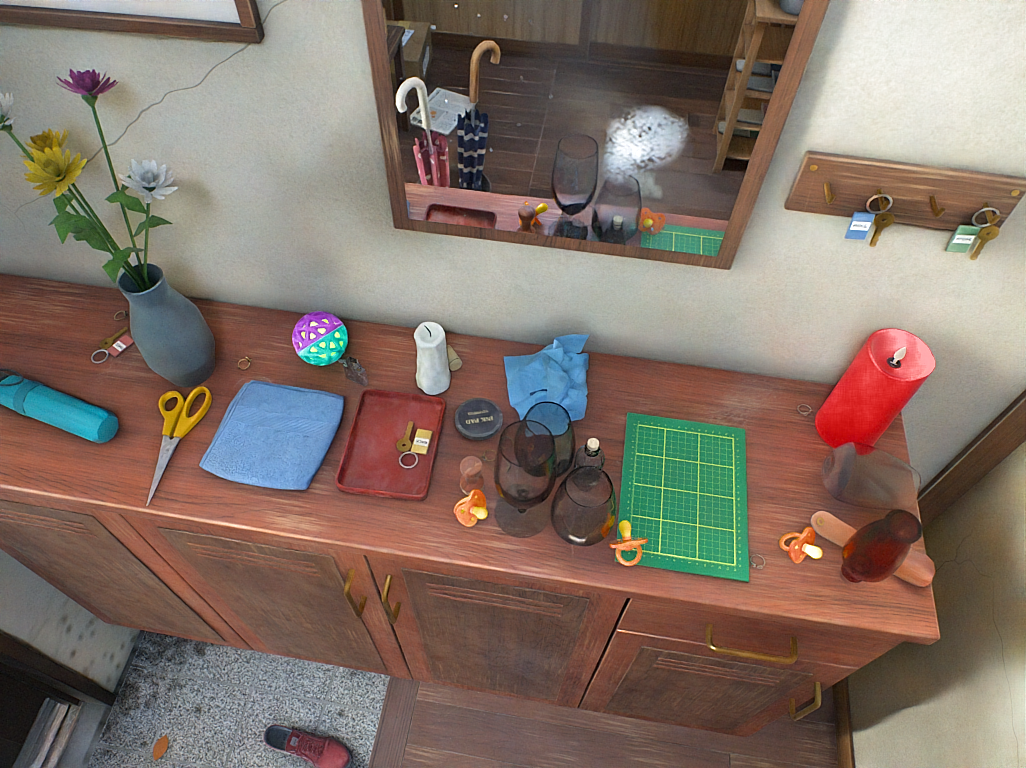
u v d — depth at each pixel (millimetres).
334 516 984
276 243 1072
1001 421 1112
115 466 1024
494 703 1679
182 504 991
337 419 1052
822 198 836
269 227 1047
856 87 736
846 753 1583
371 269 1085
